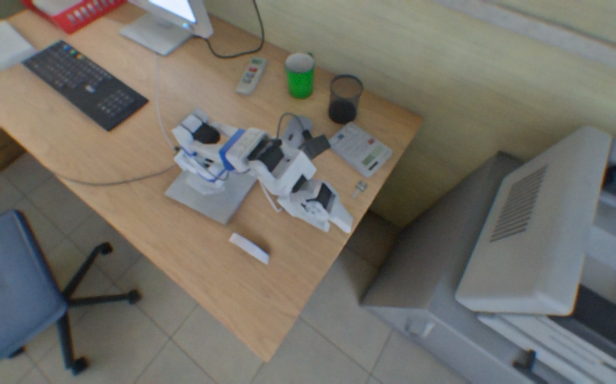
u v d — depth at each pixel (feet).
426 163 2.765
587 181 1.230
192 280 1.709
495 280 1.310
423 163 2.793
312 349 3.624
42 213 4.490
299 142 2.100
